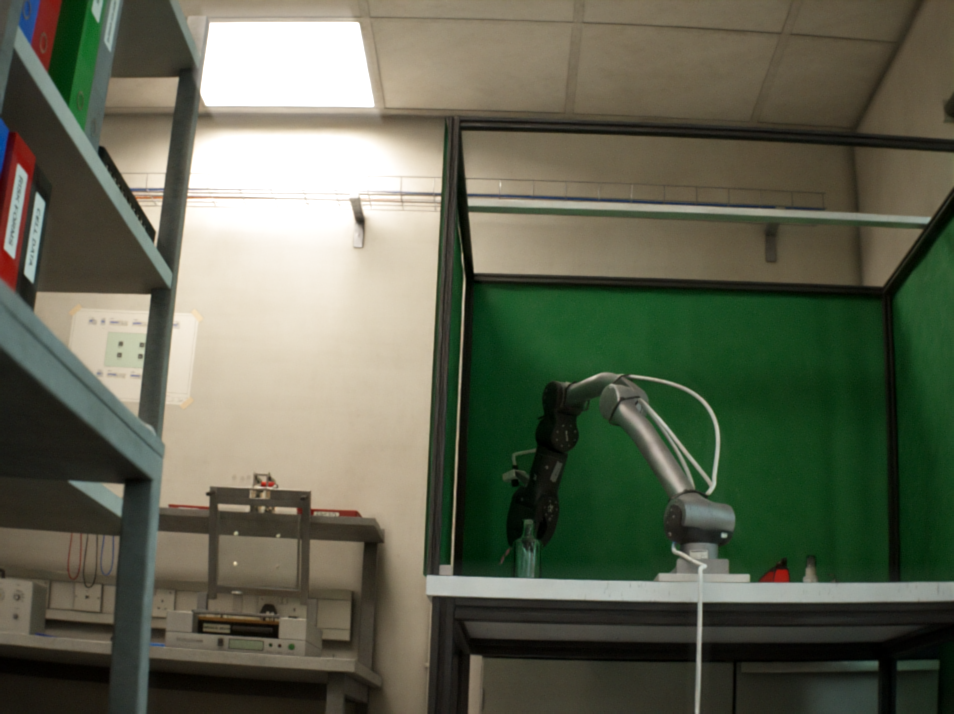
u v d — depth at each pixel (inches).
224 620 138.93
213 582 148.90
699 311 129.69
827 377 127.56
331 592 161.53
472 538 124.57
